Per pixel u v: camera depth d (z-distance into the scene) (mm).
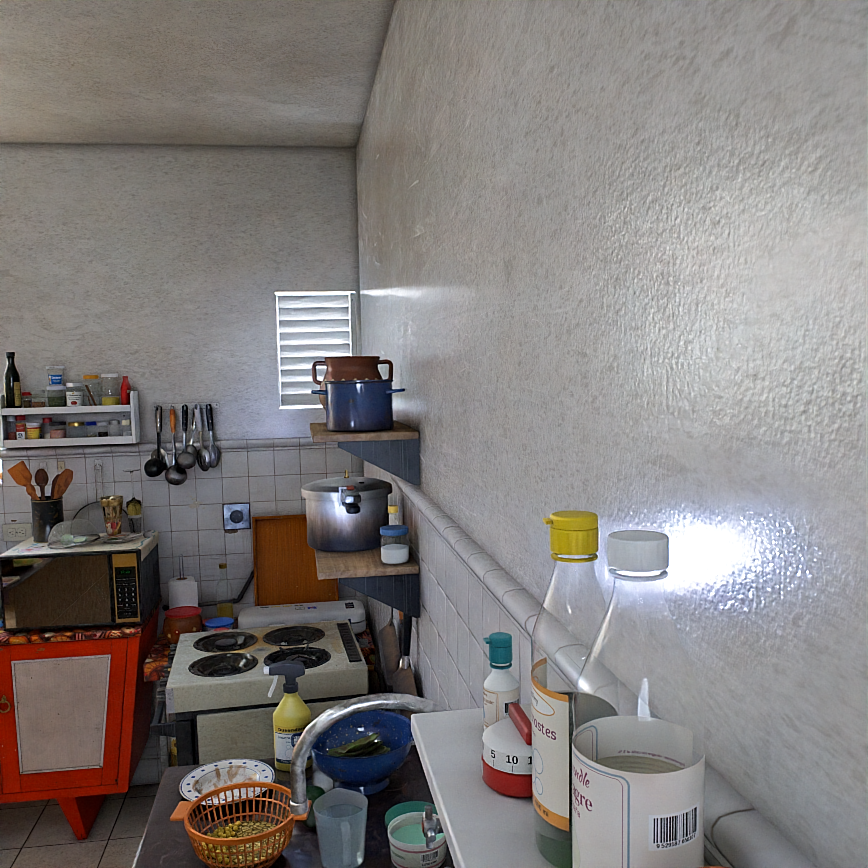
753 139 501
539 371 965
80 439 3316
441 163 1536
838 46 419
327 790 1754
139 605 3040
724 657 560
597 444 786
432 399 1739
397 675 2043
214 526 3527
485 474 1267
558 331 890
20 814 3339
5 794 3020
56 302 3358
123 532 3359
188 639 2853
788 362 475
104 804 3410
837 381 432
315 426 2197
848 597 429
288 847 1545
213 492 3514
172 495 3488
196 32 2259
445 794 676
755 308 507
